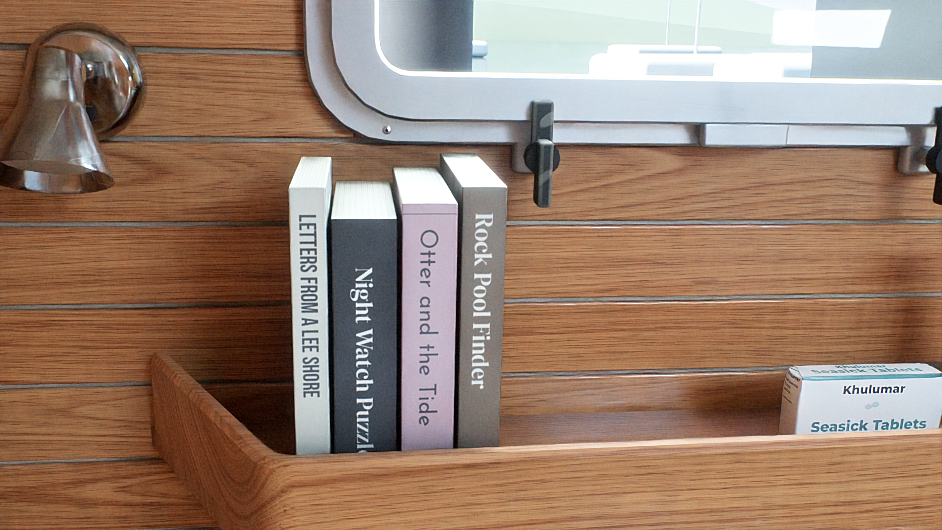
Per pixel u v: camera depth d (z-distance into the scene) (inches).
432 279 18.11
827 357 26.62
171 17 22.11
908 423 22.89
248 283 23.97
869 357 26.79
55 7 21.74
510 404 25.75
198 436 21.05
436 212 17.78
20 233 22.93
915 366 23.22
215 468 20.31
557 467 18.67
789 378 22.82
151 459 24.99
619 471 18.89
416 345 18.41
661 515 19.29
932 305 26.62
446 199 18.12
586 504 18.98
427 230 17.85
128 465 24.80
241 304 24.29
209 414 20.27
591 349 25.64
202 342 24.21
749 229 25.33
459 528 18.70
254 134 23.04
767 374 26.51
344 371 18.44
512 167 23.78
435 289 18.16
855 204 25.53
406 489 18.32
